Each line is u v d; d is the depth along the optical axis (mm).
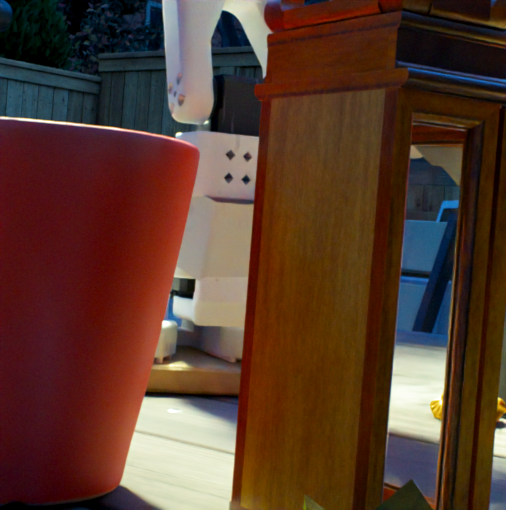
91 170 300
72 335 306
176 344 622
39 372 303
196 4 548
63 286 302
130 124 9015
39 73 8804
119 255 310
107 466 327
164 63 8786
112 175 304
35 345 302
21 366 301
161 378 545
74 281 303
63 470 314
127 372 324
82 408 313
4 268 296
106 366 316
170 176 321
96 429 318
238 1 571
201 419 487
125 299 316
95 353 312
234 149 535
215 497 346
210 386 549
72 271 302
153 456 399
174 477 369
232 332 582
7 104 8633
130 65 9013
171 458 398
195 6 547
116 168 304
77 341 307
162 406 514
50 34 9755
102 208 304
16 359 301
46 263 299
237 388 551
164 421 475
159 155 315
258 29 571
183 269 546
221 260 535
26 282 298
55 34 9795
